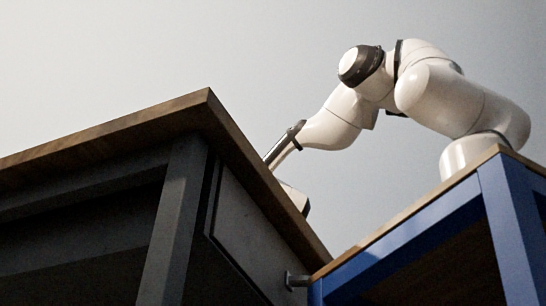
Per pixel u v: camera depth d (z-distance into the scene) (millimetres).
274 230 1052
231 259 907
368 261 873
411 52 1310
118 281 990
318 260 1103
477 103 1093
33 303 1092
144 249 917
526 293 610
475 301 932
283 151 1566
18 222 1140
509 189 691
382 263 853
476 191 740
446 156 1041
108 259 953
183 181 870
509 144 1033
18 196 1094
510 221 669
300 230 1057
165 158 938
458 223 772
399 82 1137
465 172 770
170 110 937
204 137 950
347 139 1525
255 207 1017
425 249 817
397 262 845
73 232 1029
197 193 884
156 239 817
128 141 988
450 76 1100
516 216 665
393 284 941
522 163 737
